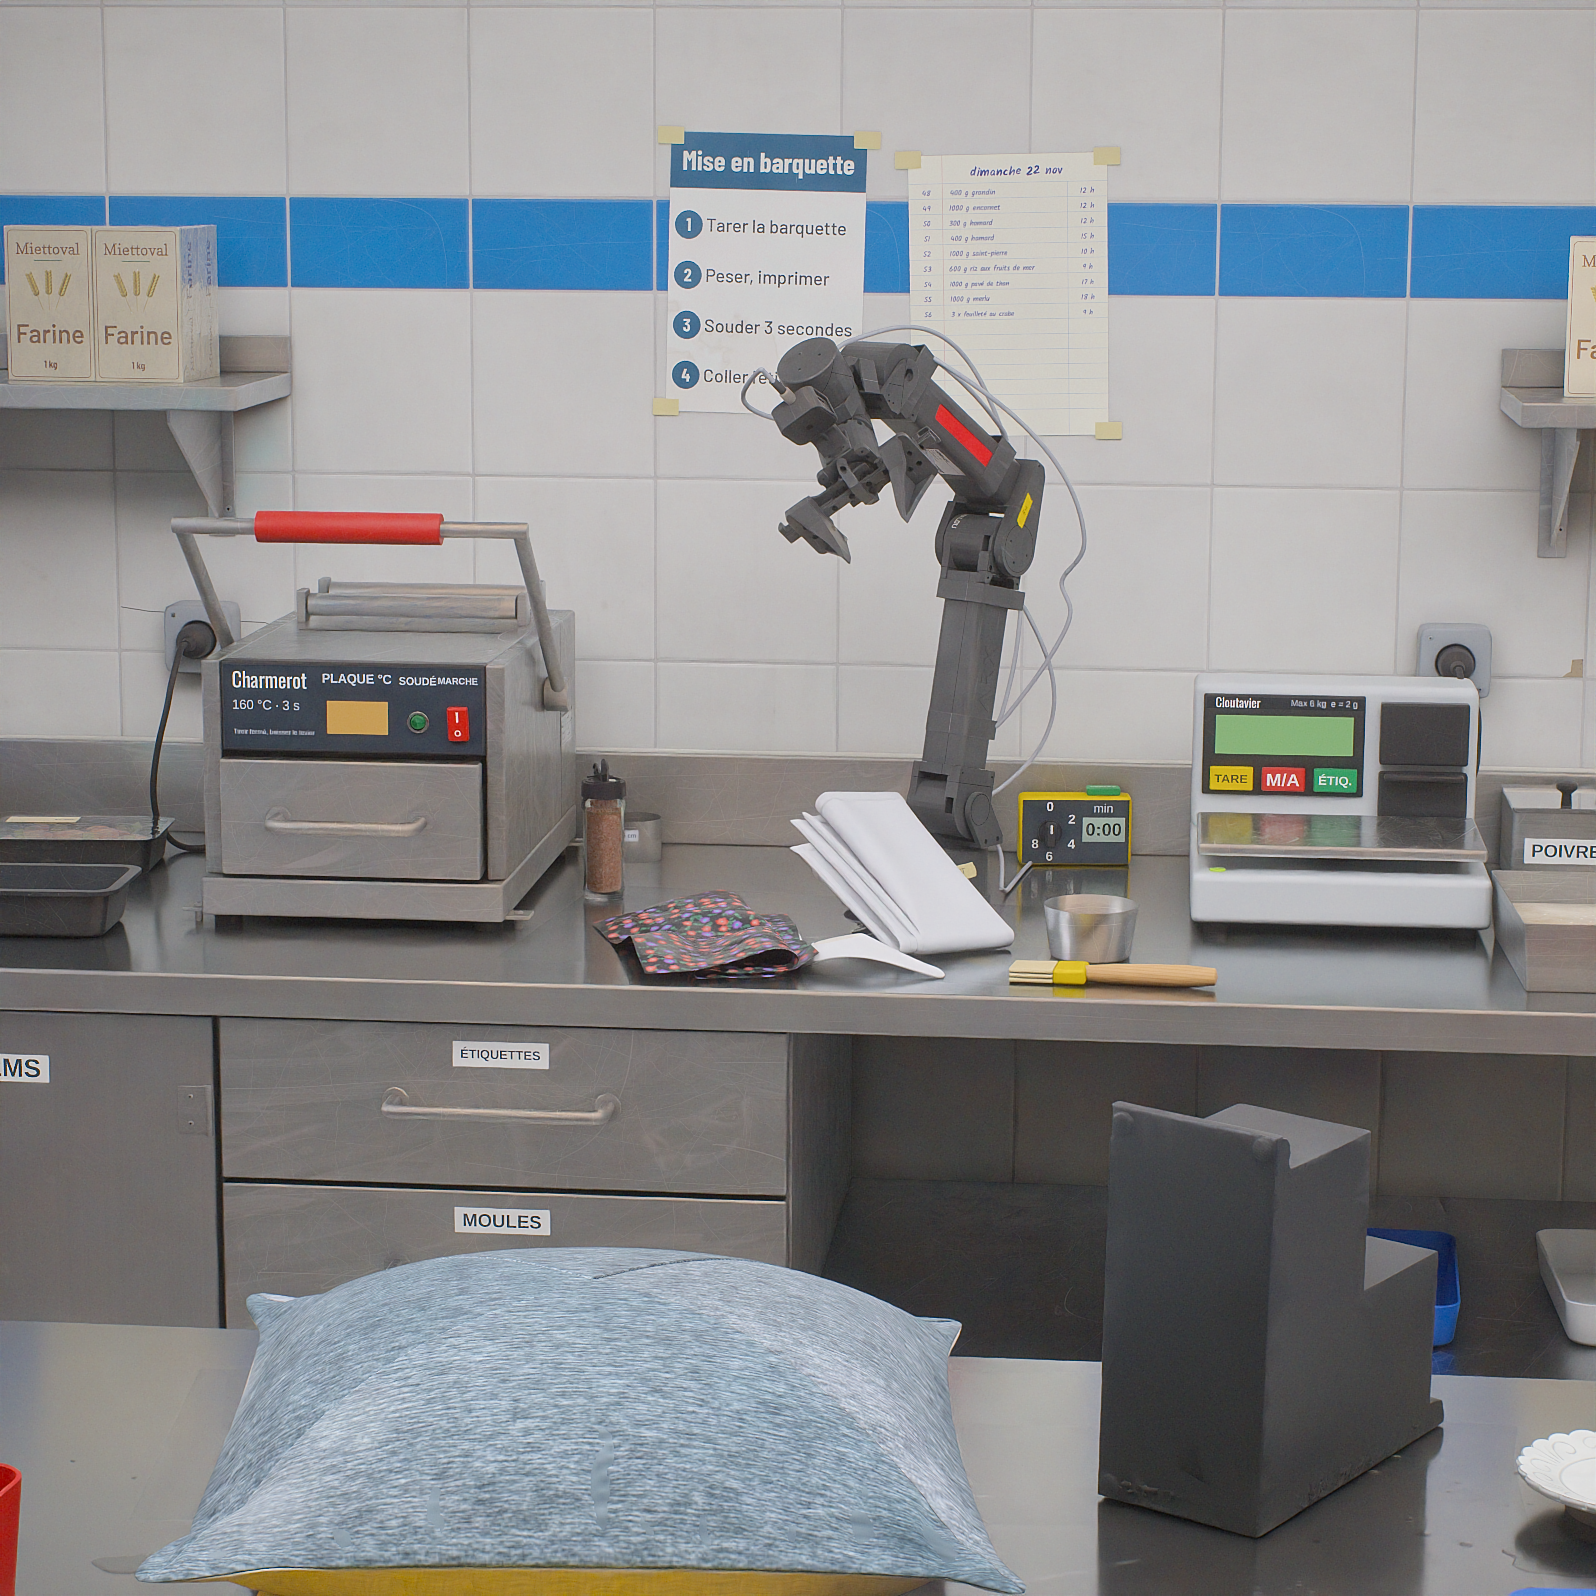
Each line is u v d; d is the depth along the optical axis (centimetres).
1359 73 385.2
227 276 401.1
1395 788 377.9
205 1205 347.9
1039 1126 408.6
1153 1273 207.3
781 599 401.2
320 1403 193.2
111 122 399.5
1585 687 394.0
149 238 382.1
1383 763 377.6
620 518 401.4
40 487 407.4
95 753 410.6
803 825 363.2
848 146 391.7
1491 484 391.3
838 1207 395.5
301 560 405.9
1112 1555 203.4
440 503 403.2
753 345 396.5
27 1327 241.1
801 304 395.2
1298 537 394.3
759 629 402.0
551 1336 195.4
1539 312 387.6
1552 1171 403.7
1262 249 389.4
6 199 402.1
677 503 400.5
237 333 402.1
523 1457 187.8
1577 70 382.9
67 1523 207.3
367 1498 187.0
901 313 394.4
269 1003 341.9
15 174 401.5
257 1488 189.1
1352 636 395.6
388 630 380.6
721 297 395.9
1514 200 385.9
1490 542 392.3
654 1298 200.6
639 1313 198.3
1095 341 392.7
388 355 400.9
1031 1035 335.1
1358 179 387.1
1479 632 390.0
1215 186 388.7
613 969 344.8
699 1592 187.0
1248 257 389.7
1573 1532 207.1
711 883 384.4
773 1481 188.0
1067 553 397.1
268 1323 220.1
